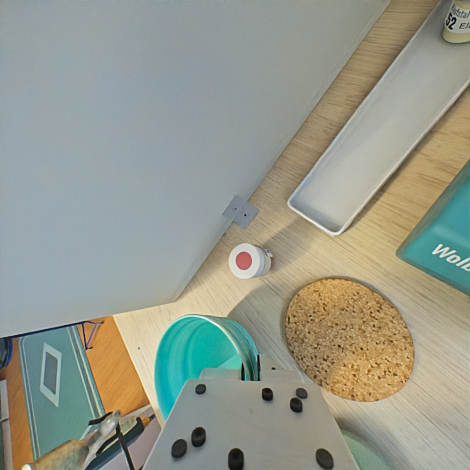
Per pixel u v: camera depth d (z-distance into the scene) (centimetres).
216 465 7.0
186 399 10.2
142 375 28.8
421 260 13.0
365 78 20.2
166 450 7.6
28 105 8.4
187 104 12.8
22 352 254.0
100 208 13.1
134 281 19.6
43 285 13.6
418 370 14.8
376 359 15.7
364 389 15.7
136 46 9.6
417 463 14.1
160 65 10.6
